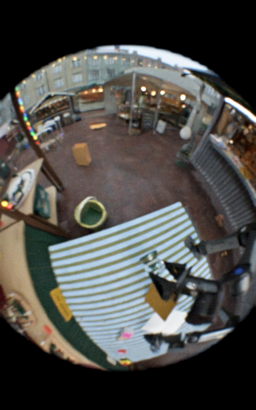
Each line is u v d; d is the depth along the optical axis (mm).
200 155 1675
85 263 456
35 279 339
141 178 1675
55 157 1985
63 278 401
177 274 233
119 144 2170
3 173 1544
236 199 1106
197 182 1749
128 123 3053
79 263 453
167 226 562
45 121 2398
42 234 646
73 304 331
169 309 202
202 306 74
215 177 1507
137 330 261
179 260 472
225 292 684
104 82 1791
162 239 528
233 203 1195
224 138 1032
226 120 711
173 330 222
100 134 2473
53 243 768
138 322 297
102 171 1722
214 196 1626
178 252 493
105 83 1999
